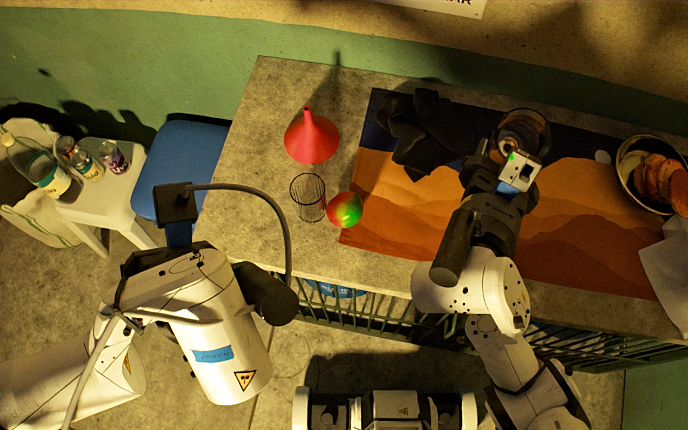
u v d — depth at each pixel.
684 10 0.691
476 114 1.011
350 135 0.994
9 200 1.674
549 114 1.013
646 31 0.761
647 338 0.833
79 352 0.327
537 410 0.608
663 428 1.246
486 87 1.027
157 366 1.605
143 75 1.258
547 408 0.607
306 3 0.906
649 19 0.734
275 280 0.388
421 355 1.616
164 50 1.134
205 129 1.361
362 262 0.885
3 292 1.710
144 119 1.504
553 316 0.838
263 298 0.364
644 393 1.406
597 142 0.983
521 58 0.917
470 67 0.979
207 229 0.915
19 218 1.483
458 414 1.339
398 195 0.937
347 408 1.372
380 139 0.988
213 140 1.340
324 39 0.996
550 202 0.927
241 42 1.056
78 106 1.505
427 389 1.569
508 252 0.551
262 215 0.925
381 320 1.607
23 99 1.531
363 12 0.900
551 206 0.924
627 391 1.519
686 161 0.964
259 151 0.982
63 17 1.063
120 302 0.321
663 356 1.102
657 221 0.907
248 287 0.394
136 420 1.528
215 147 1.330
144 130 1.581
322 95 1.036
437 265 0.495
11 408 0.300
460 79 1.023
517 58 0.920
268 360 0.389
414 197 0.935
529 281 0.865
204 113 1.394
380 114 1.005
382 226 0.912
